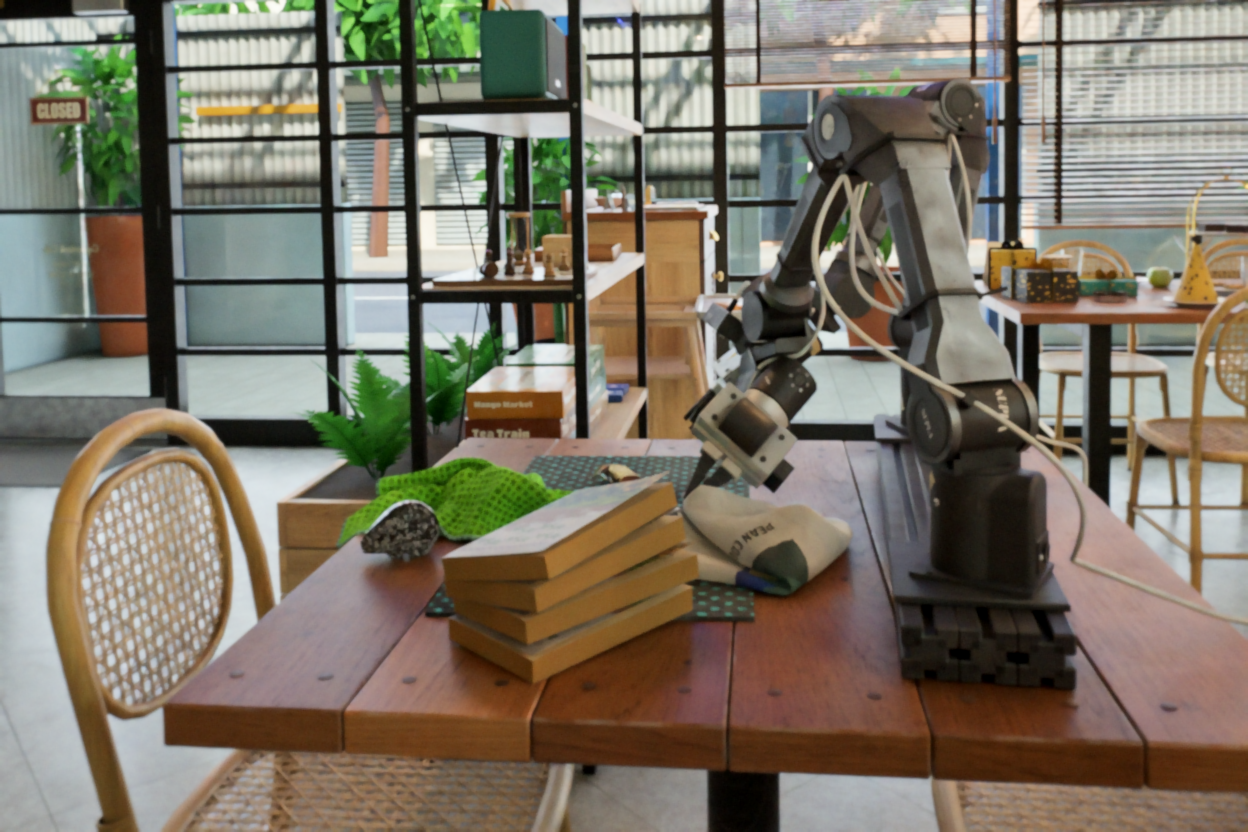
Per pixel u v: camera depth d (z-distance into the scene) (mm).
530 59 2073
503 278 2083
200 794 1176
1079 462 4188
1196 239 2939
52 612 996
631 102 7369
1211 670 787
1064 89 7037
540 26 2070
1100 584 956
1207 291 2910
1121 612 894
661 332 3568
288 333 7652
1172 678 775
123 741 2185
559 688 776
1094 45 4121
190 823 1136
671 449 1464
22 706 2341
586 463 1385
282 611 926
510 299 1999
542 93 2078
